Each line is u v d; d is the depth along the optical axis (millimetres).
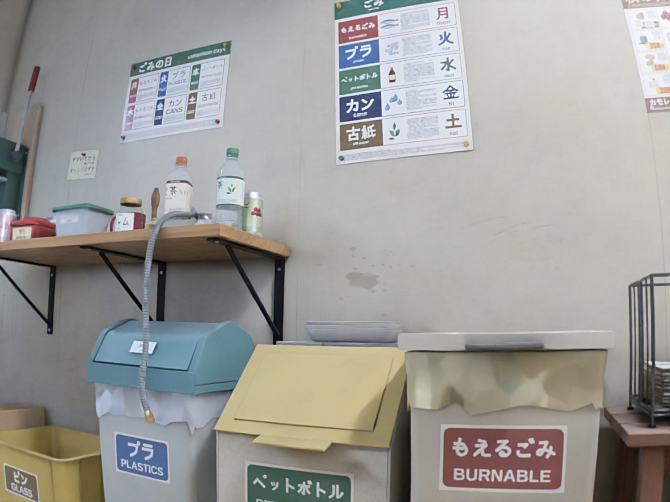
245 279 1276
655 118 1164
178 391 1116
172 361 1149
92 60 1864
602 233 1181
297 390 1041
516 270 1243
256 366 1130
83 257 1522
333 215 1425
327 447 903
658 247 1129
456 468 810
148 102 1716
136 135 1713
